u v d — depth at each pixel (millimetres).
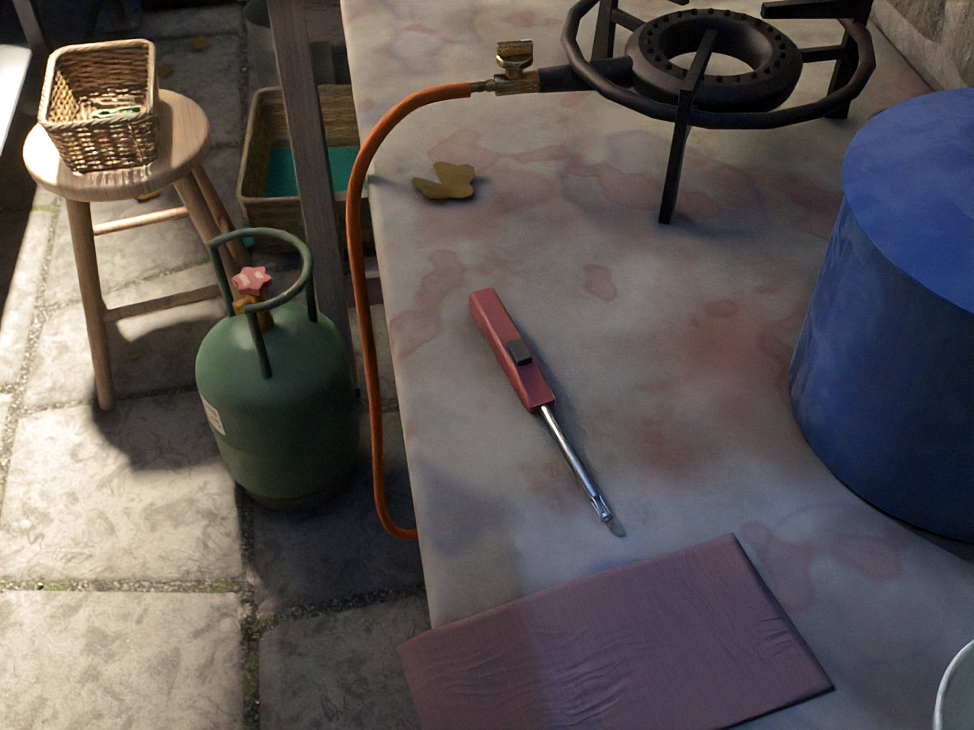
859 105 1003
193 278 2026
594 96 1018
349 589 1532
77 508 1639
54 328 1930
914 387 584
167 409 1786
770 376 751
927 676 586
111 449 1723
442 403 735
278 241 2041
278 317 1456
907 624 609
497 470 692
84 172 1524
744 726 566
